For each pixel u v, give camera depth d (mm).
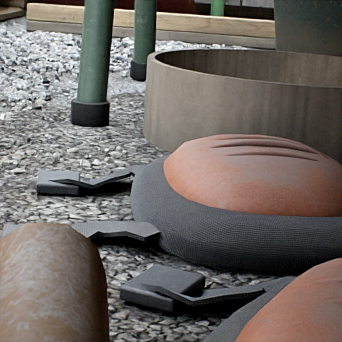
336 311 303
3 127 795
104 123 832
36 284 200
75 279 206
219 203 491
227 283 451
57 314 191
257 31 1665
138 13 1129
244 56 915
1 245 221
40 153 706
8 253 216
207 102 705
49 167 663
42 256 210
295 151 549
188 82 716
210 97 703
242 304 423
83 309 198
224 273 466
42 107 902
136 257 480
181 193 512
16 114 856
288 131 684
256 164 514
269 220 479
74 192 587
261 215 483
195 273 438
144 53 1147
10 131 782
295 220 481
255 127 690
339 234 476
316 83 919
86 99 828
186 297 407
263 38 1667
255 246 464
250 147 546
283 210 486
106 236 491
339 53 1257
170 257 487
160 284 420
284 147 554
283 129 685
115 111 927
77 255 216
